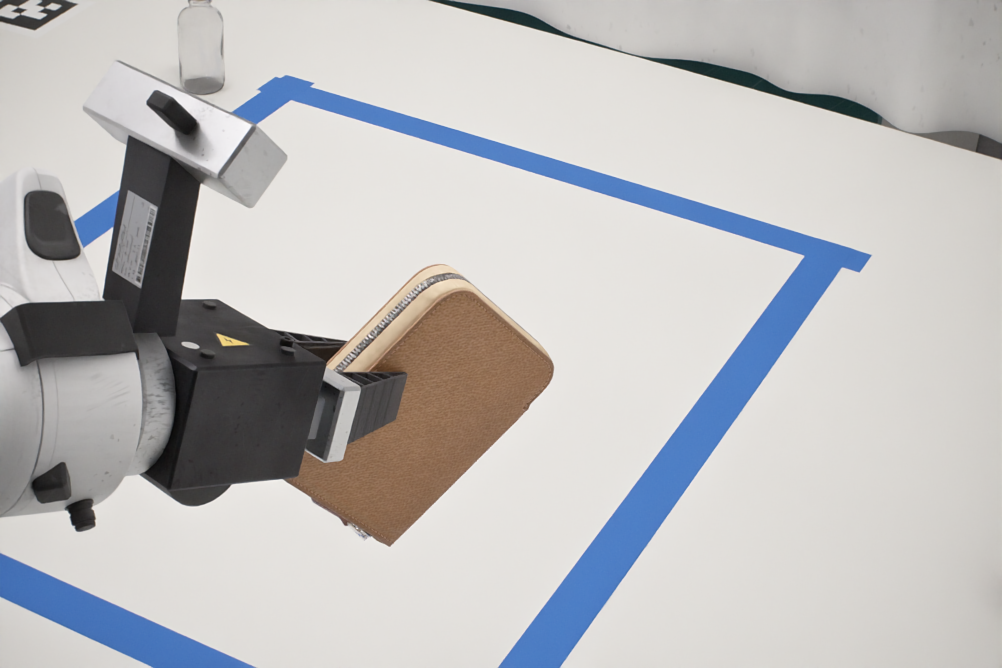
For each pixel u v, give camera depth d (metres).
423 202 1.491
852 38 1.651
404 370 0.844
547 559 1.147
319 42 1.720
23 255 0.698
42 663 1.050
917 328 1.378
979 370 1.337
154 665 1.054
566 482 1.209
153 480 0.743
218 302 0.813
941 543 1.177
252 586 1.113
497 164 1.547
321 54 1.700
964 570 1.156
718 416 1.275
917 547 1.172
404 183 1.514
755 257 1.448
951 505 1.209
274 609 1.098
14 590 1.098
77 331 0.680
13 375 0.663
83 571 1.115
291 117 1.598
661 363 1.324
